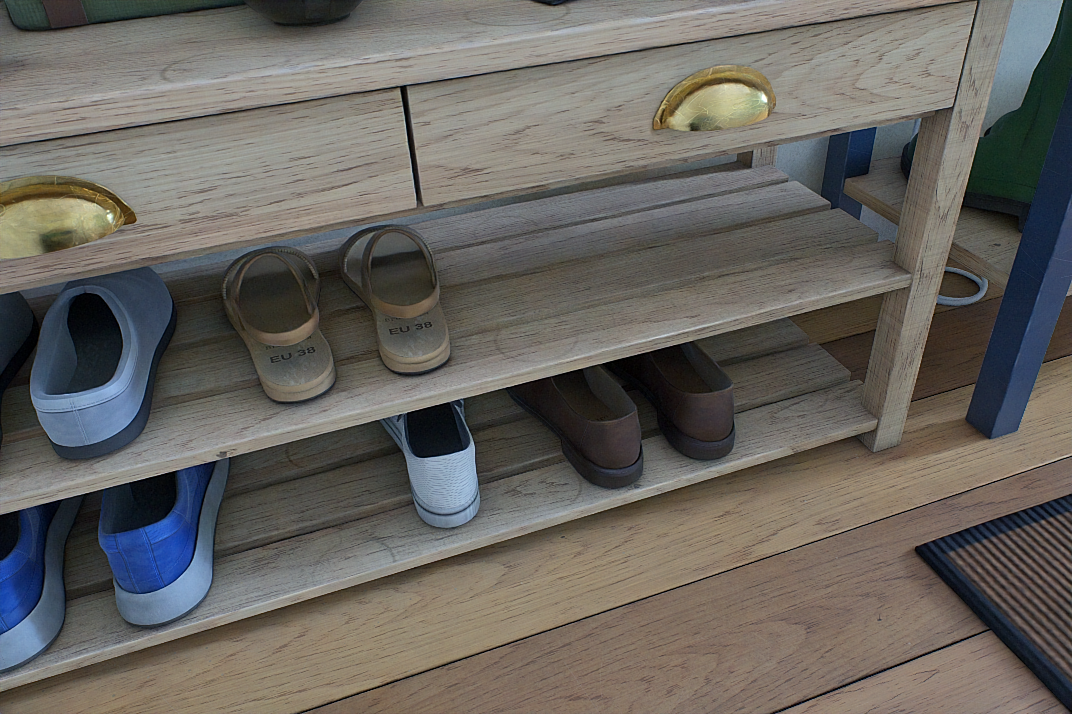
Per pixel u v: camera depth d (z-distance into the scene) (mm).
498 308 797
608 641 754
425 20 588
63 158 503
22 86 500
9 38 600
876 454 938
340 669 743
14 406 704
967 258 922
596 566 825
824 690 706
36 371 647
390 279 824
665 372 977
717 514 875
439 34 555
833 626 757
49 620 722
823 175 1153
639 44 577
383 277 829
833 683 710
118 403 636
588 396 940
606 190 1005
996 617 749
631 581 808
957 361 1072
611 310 785
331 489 866
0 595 679
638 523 869
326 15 575
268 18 588
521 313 787
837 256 849
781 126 667
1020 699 691
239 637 776
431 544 798
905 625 754
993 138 957
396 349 712
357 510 841
